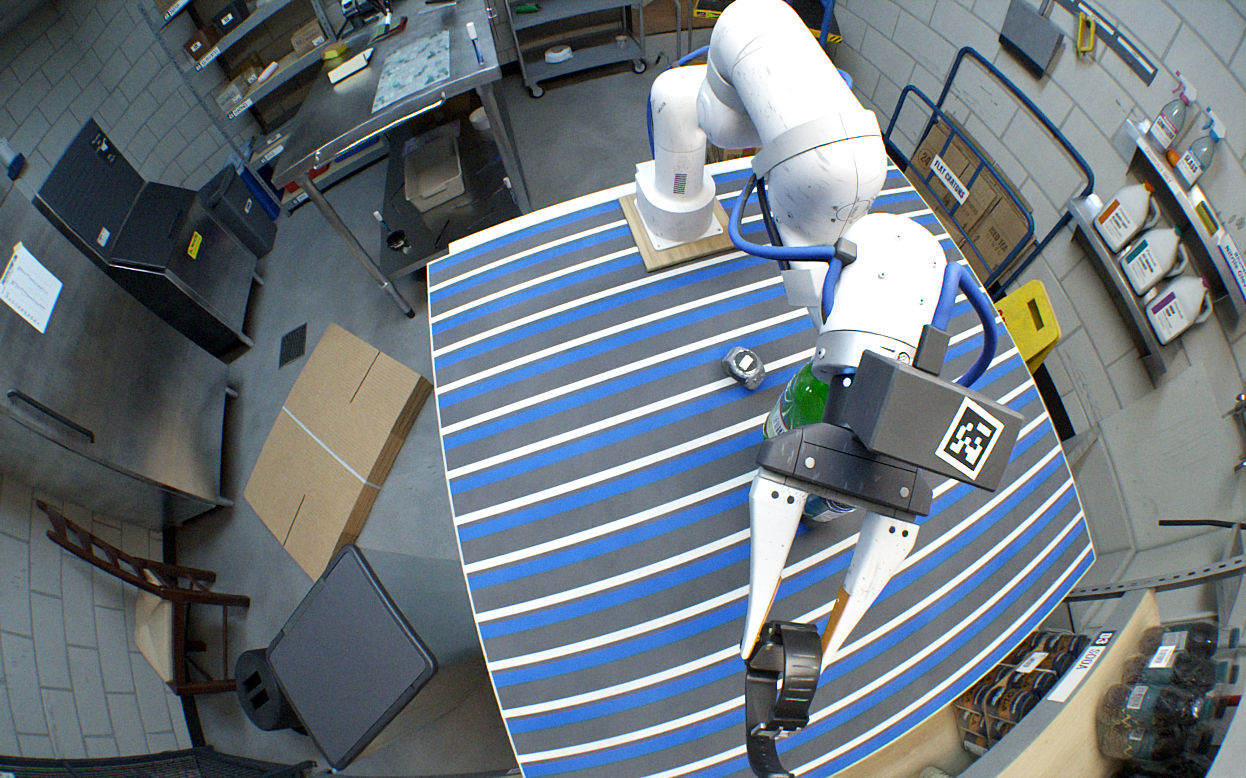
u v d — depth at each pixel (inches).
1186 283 18.83
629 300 27.12
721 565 20.97
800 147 9.05
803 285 11.77
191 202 48.02
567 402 24.82
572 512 22.48
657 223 27.03
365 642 26.21
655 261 27.67
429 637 28.41
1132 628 11.94
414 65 38.86
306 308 71.11
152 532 47.15
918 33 51.57
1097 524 41.75
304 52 54.52
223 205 61.51
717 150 60.97
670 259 27.66
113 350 30.59
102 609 27.06
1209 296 16.04
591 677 19.17
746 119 13.18
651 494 22.60
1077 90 27.91
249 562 52.22
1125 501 36.30
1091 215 32.51
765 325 25.91
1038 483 20.42
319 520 50.89
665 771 16.96
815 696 17.87
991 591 18.49
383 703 24.34
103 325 28.49
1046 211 43.30
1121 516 36.23
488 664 19.54
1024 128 40.90
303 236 80.05
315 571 48.05
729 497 22.26
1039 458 21.03
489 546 21.98
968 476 5.08
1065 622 33.78
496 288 28.23
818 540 21.00
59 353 19.20
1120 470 37.46
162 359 41.95
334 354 61.22
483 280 28.59
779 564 8.88
